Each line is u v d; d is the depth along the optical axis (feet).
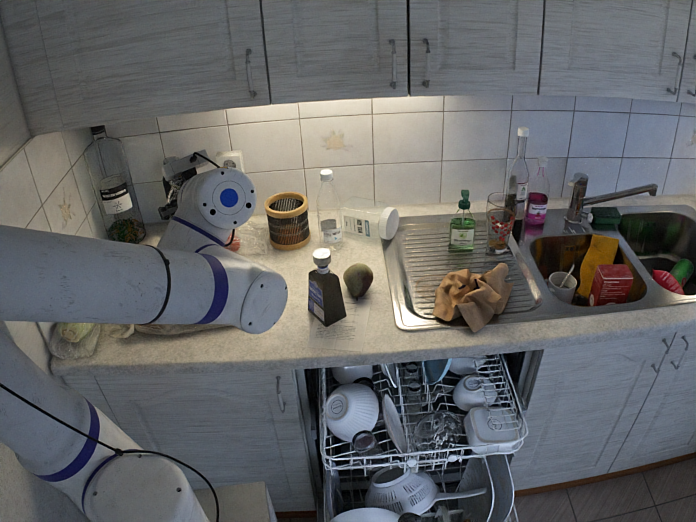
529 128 5.112
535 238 4.999
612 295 4.447
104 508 2.254
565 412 4.649
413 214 5.449
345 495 5.274
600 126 5.100
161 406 4.336
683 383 4.582
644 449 5.231
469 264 4.783
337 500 4.991
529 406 4.548
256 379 4.164
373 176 5.383
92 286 1.777
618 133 5.145
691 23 3.407
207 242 2.806
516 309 4.269
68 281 1.689
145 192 5.349
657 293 4.242
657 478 5.796
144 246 2.108
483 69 3.692
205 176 2.725
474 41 3.563
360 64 3.652
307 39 3.525
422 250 4.975
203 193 2.701
